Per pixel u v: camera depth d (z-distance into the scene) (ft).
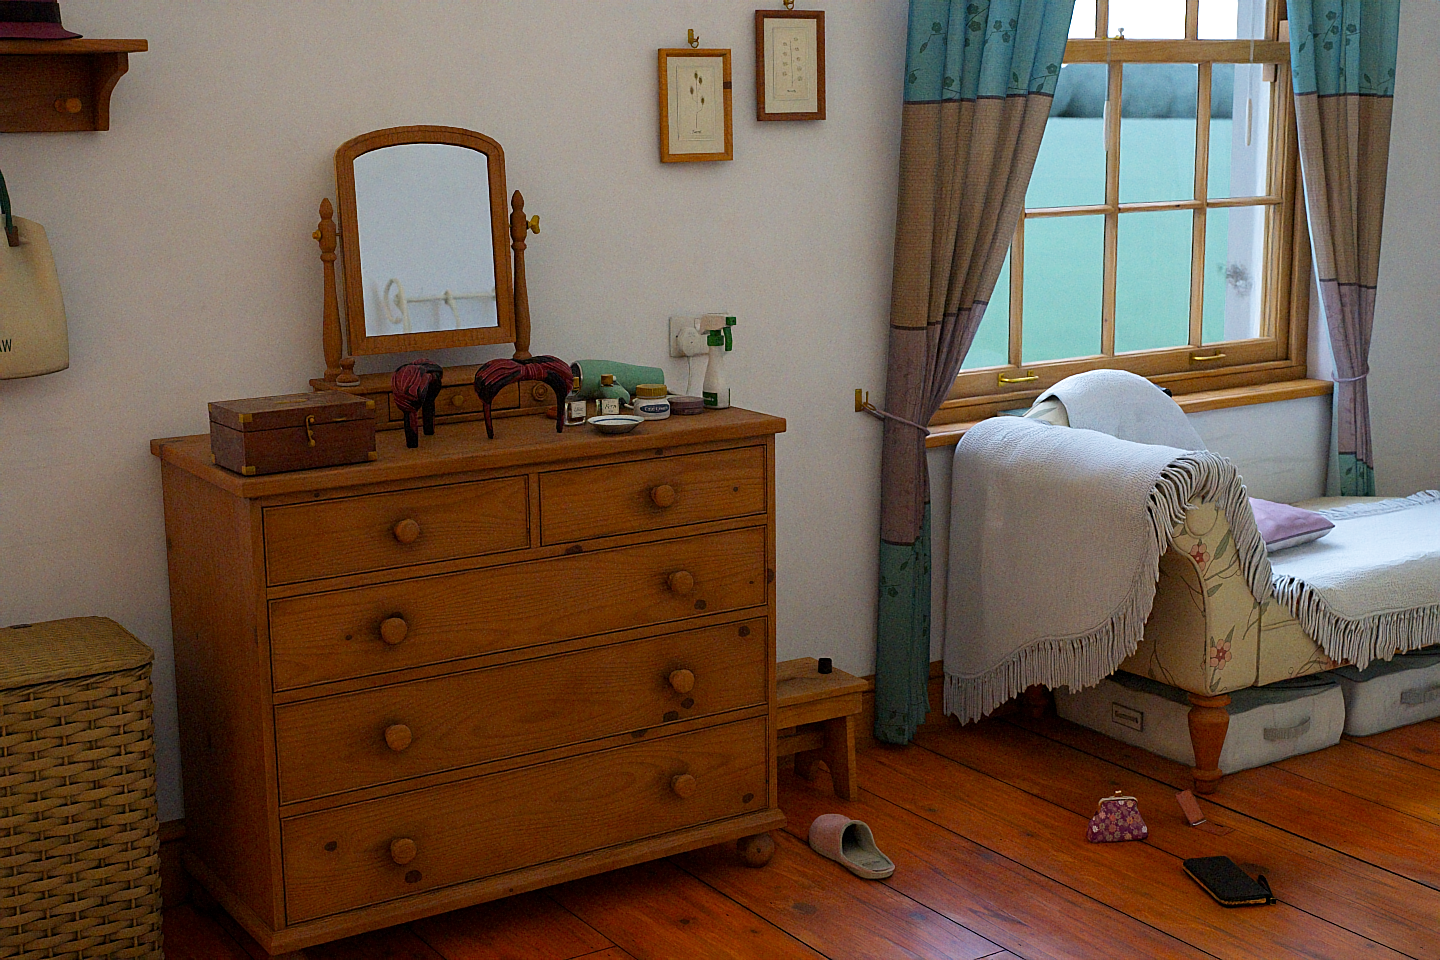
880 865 12.573
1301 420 17.239
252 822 10.962
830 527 14.585
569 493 11.435
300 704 10.725
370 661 10.913
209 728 11.440
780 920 11.890
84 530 11.567
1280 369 17.425
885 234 14.429
